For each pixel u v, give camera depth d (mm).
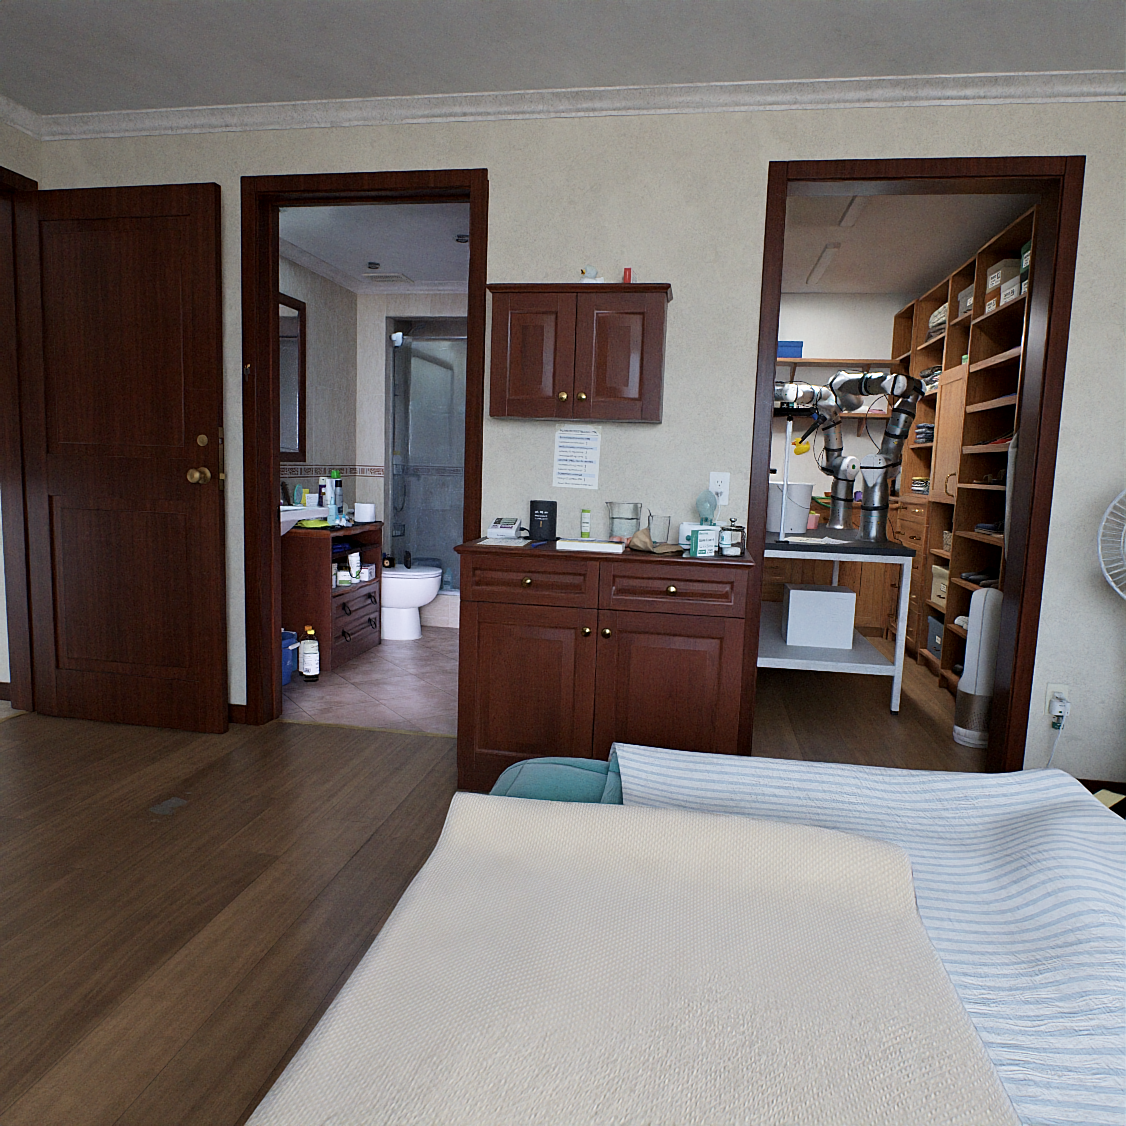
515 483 2962
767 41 2366
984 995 812
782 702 3825
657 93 2688
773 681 4201
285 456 4304
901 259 4725
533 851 1024
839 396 4215
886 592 5323
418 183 2883
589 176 2794
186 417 2997
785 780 1317
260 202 3021
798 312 5736
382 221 3746
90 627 3171
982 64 2444
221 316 2949
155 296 2958
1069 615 2693
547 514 2814
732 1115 626
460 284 4977
